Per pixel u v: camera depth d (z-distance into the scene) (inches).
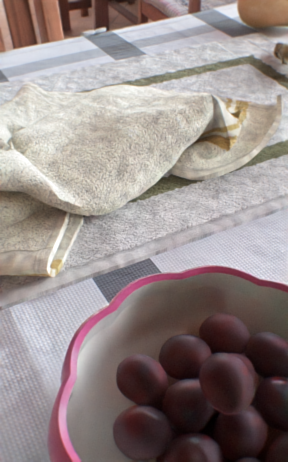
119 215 12.69
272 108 16.17
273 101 17.43
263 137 15.14
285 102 17.40
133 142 12.44
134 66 19.53
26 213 11.89
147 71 19.19
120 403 8.33
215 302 9.10
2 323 10.30
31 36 31.44
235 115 14.80
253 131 15.57
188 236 12.12
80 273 11.15
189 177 13.65
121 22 138.43
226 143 13.95
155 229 12.30
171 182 13.79
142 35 22.42
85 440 7.55
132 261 11.56
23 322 10.32
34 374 9.41
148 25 23.39
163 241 11.98
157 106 13.66
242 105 16.70
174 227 12.36
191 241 12.14
